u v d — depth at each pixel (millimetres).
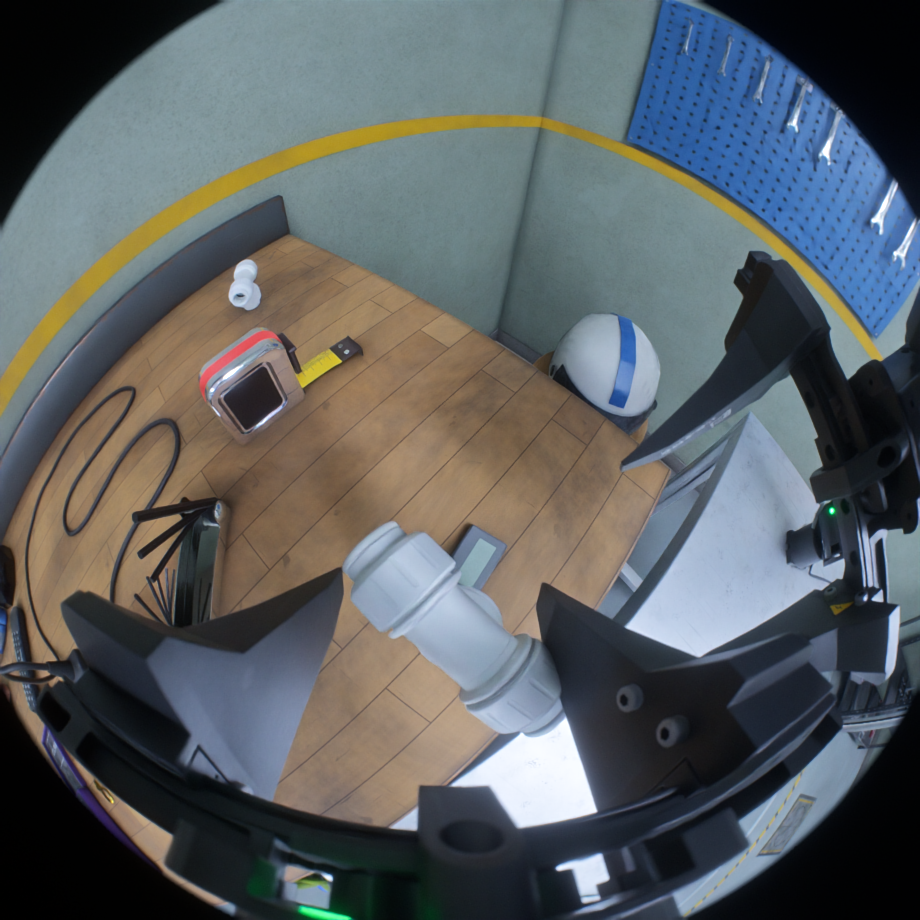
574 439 316
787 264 63
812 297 59
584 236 945
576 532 275
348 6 138
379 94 361
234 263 422
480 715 82
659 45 244
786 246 481
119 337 309
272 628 59
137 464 263
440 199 711
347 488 277
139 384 310
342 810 151
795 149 241
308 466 283
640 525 282
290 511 263
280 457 284
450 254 911
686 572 323
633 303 1007
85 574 194
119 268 255
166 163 205
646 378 595
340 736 186
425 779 175
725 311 776
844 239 303
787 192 359
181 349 338
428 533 267
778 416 825
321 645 83
